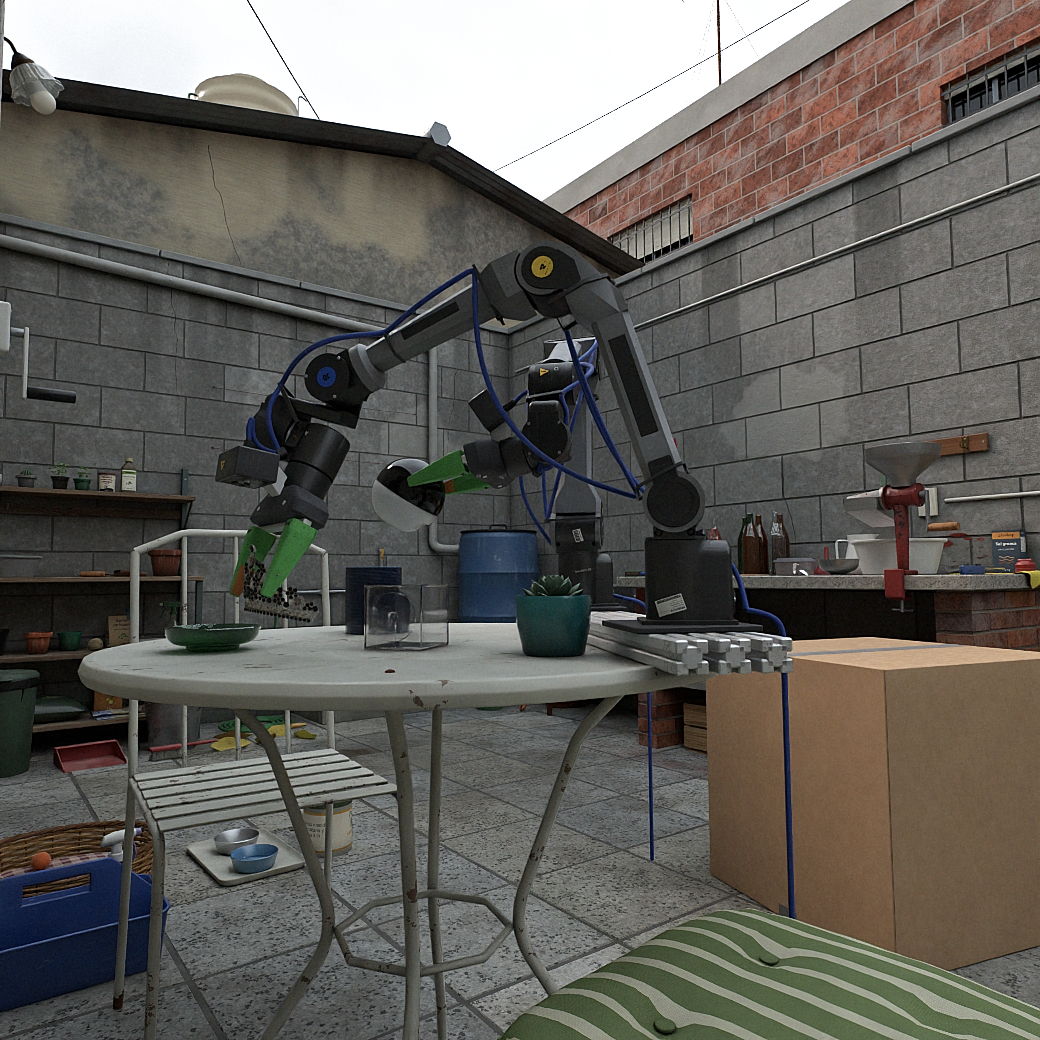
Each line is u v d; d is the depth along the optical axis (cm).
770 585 296.0
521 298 82.8
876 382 336.6
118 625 389.7
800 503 365.1
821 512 356.3
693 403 420.9
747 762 191.3
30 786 298.3
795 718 175.8
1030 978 151.4
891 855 150.5
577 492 123.5
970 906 157.3
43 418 387.5
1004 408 294.8
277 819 255.0
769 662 65.8
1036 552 284.3
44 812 265.0
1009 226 295.5
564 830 241.5
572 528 121.8
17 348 382.7
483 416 99.2
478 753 347.2
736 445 396.5
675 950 66.1
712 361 411.1
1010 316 294.1
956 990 59.1
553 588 82.9
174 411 424.9
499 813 259.3
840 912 162.3
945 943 154.1
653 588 77.7
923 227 322.5
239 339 448.6
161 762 335.3
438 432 525.9
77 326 399.1
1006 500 293.1
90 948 150.8
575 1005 58.2
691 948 66.2
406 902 82.1
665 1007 58.5
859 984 59.8
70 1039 134.1
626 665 72.9
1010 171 295.9
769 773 183.7
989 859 160.3
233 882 199.9
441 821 251.5
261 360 455.7
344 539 480.4
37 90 201.0
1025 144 291.9
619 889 195.8
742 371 394.9
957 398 308.8
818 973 61.6
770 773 183.3
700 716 343.7
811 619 358.3
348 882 201.9
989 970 154.6
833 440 352.3
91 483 398.6
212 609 430.7
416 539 510.9
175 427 424.8
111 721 363.0
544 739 375.8
